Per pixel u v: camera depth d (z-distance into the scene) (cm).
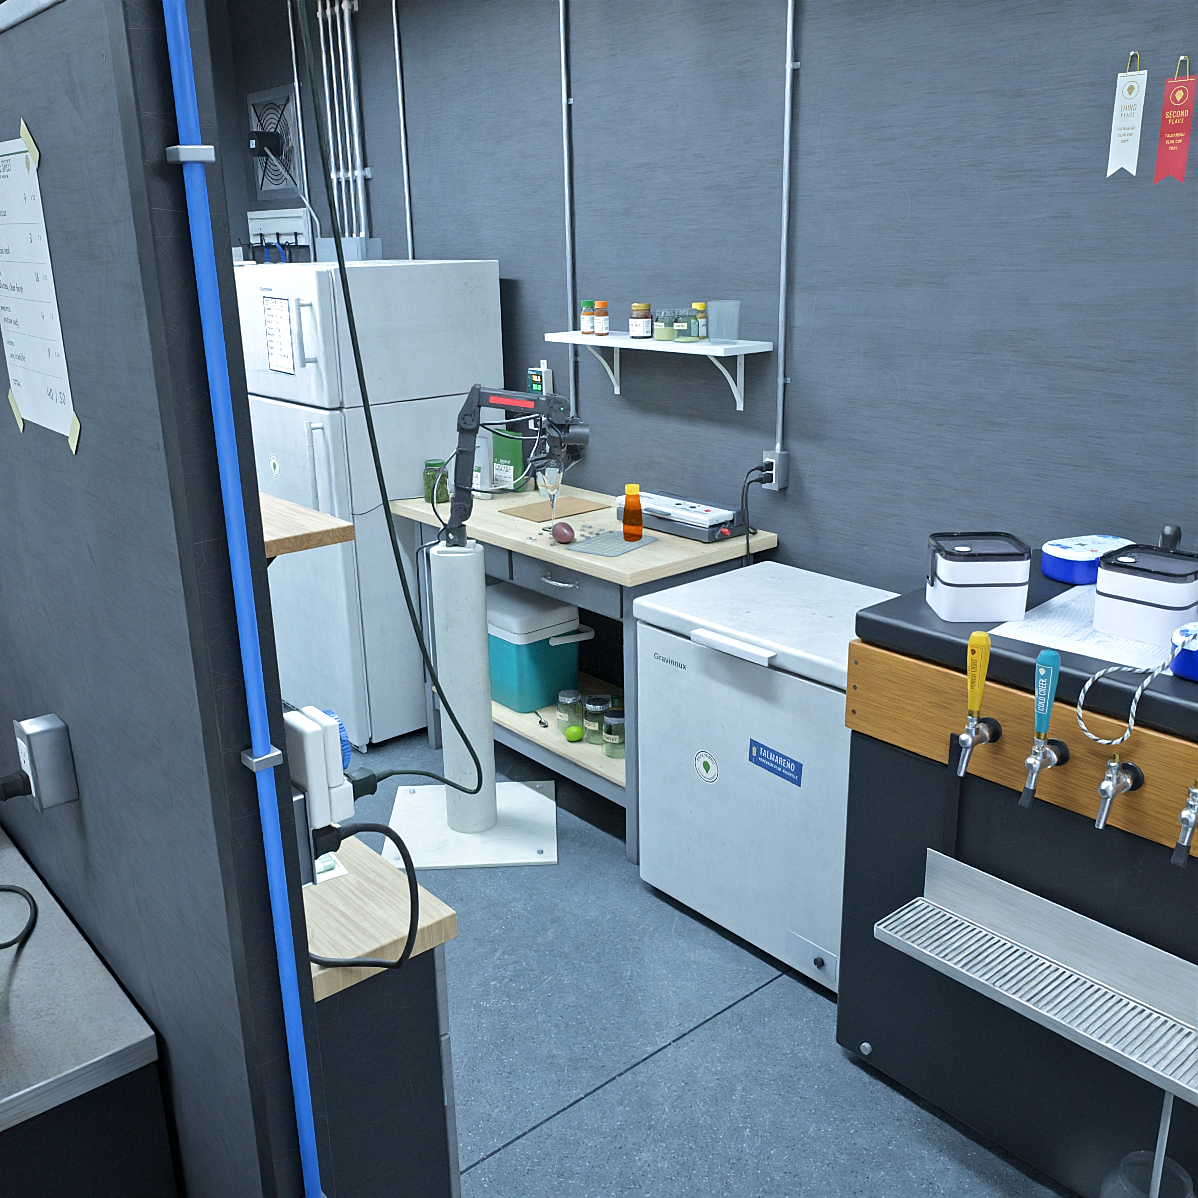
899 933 212.8
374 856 164.9
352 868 161.9
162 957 130.7
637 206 351.4
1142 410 247.9
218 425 92.6
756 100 308.9
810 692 255.0
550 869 331.7
